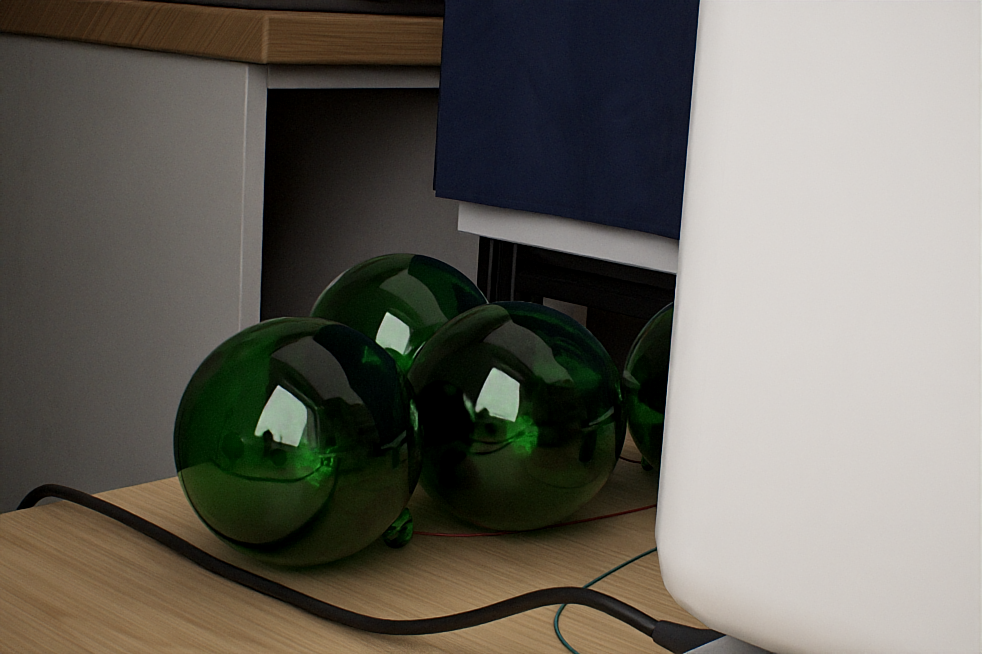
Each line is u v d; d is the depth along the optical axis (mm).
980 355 241
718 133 270
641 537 570
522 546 554
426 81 1172
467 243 1425
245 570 502
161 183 1131
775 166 262
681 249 284
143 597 489
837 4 251
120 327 1186
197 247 1111
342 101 1517
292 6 1106
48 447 1273
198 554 513
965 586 247
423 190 1455
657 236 923
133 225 1160
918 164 245
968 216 240
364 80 1128
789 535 268
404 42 1108
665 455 290
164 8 1091
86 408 1229
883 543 256
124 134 1156
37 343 1268
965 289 242
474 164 986
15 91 1250
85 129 1189
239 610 484
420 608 494
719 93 269
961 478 245
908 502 252
